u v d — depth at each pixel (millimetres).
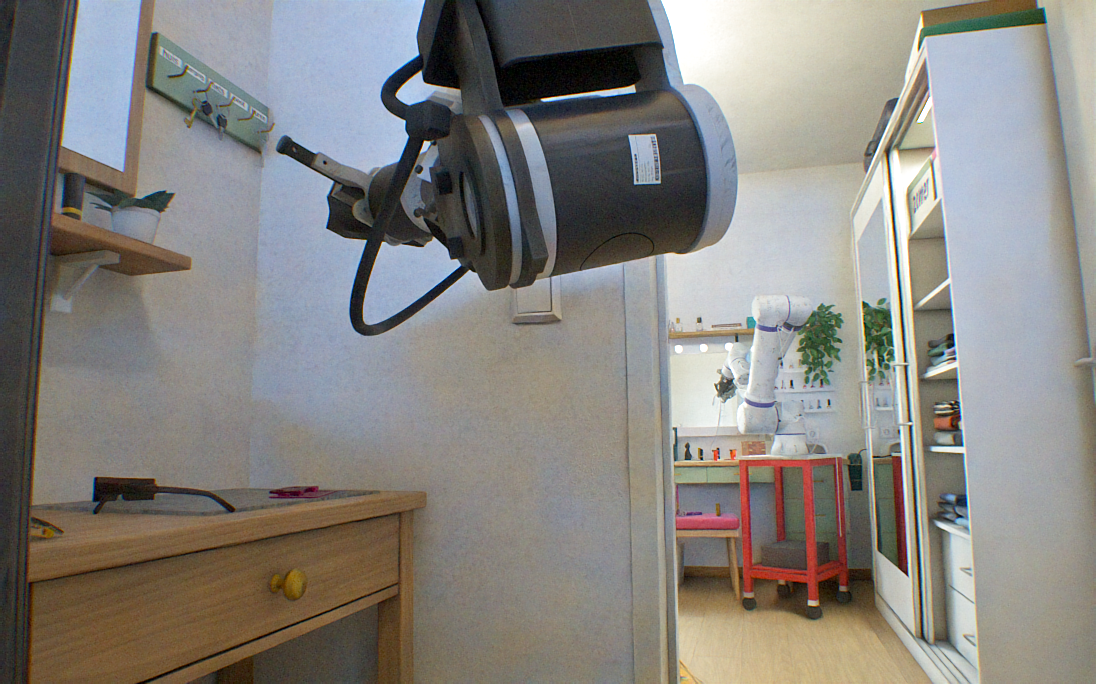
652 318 1071
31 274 171
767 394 3656
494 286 231
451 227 292
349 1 1285
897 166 2891
